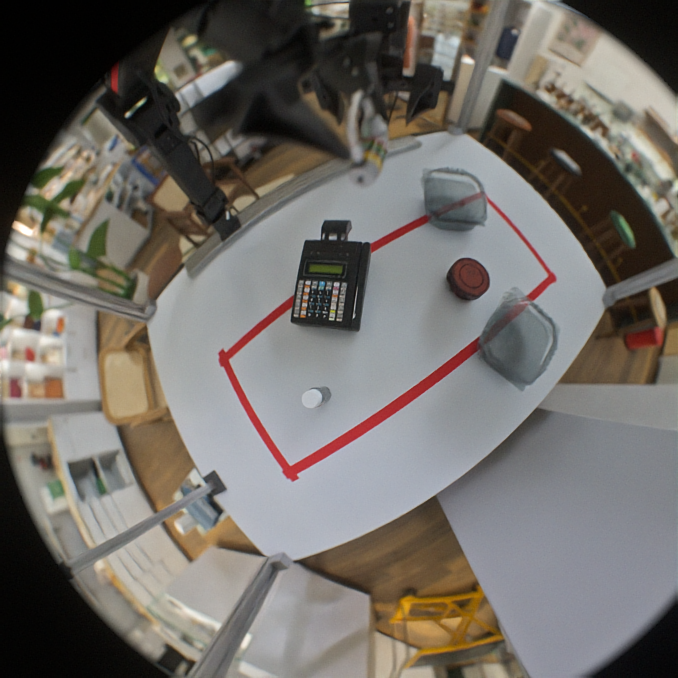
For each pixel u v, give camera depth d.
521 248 0.438
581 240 1.370
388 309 0.410
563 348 0.407
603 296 0.426
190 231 0.929
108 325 1.202
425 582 0.992
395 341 0.403
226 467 0.361
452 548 1.044
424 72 0.082
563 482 0.267
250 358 0.394
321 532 0.348
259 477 0.362
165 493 1.015
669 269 0.174
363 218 0.437
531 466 0.378
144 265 1.294
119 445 0.950
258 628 0.320
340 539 0.347
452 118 1.457
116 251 1.000
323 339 0.401
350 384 0.392
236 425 0.376
